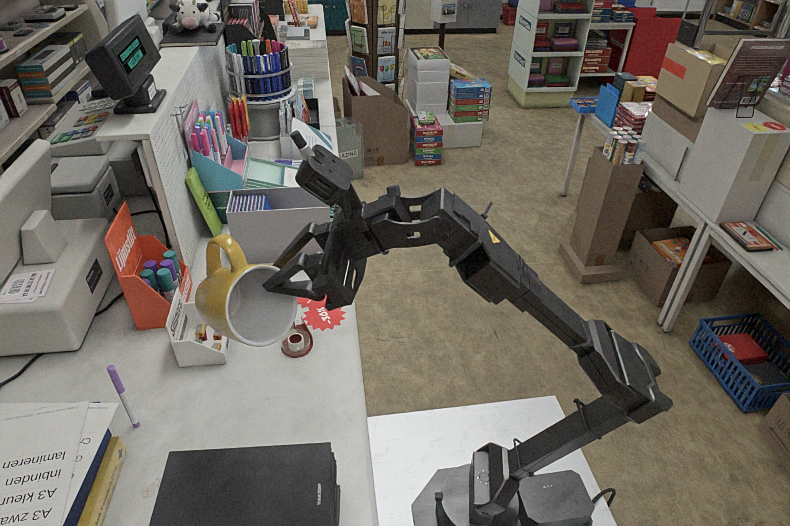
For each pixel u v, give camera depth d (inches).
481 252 21.23
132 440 33.34
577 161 156.91
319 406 35.76
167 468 26.30
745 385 84.23
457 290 108.75
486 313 103.38
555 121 180.96
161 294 42.97
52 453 27.31
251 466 26.50
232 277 21.81
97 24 161.13
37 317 36.40
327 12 255.65
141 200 56.59
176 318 37.95
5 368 37.76
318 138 67.22
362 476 31.74
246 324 24.96
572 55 180.36
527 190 142.39
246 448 27.31
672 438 81.39
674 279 102.01
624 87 117.27
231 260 21.75
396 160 152.76
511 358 94.12
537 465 29.27
